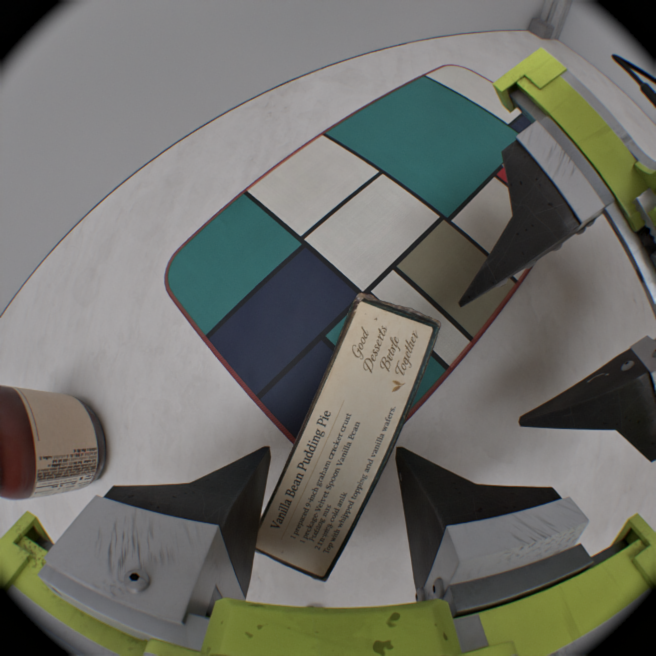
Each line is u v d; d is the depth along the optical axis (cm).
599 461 16.6
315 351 20.4
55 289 24.0
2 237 18.7
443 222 22.0
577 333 19.3
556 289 20.3
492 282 11.1
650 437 6.5
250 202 23.7
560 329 19.5
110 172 24.2
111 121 19.7
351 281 21.4
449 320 20.2
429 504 7.2
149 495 6.8
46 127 15.1
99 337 22.2
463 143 23.9
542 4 25.1
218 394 20.4
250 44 21.3
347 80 27.4
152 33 14.8
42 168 17.8
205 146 26.2
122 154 23.6
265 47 22.5
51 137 16.2
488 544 5.0
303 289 21.5
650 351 7.5
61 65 11.5
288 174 24.1
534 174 8.4
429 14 25.4
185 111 24.3
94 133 19.4
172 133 25.6
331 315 20.9
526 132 8.0
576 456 17.1
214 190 24.6
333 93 26.8
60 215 23.3
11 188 16.3
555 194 8.1
